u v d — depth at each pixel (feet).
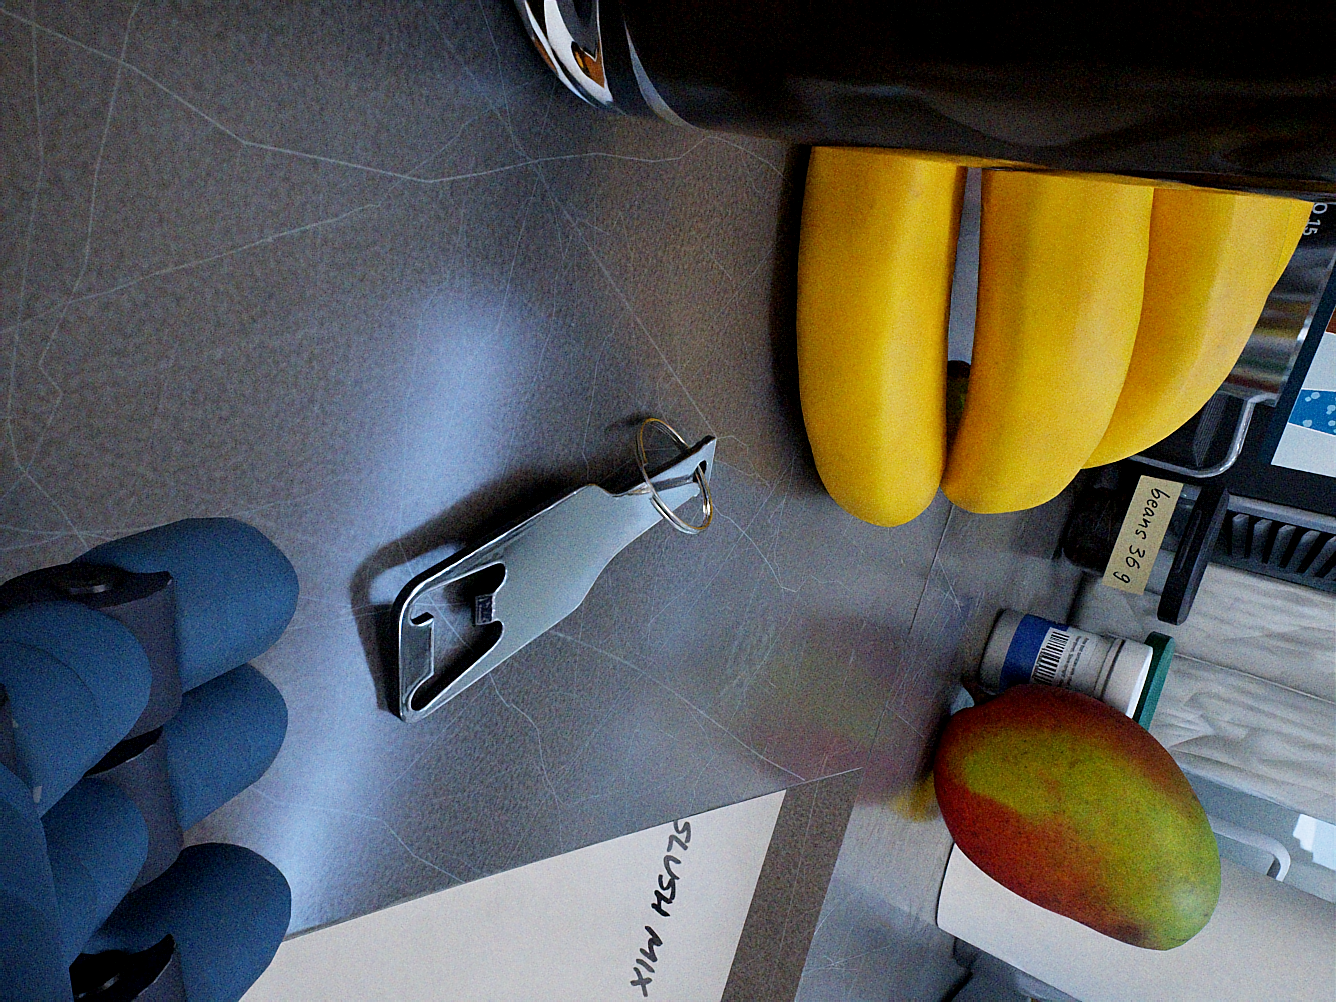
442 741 0.643
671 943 1.706
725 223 0.749
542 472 0.649
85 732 0.260
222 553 0.326
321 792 0.567
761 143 0.760
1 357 0.373
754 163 0.760
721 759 1.046
